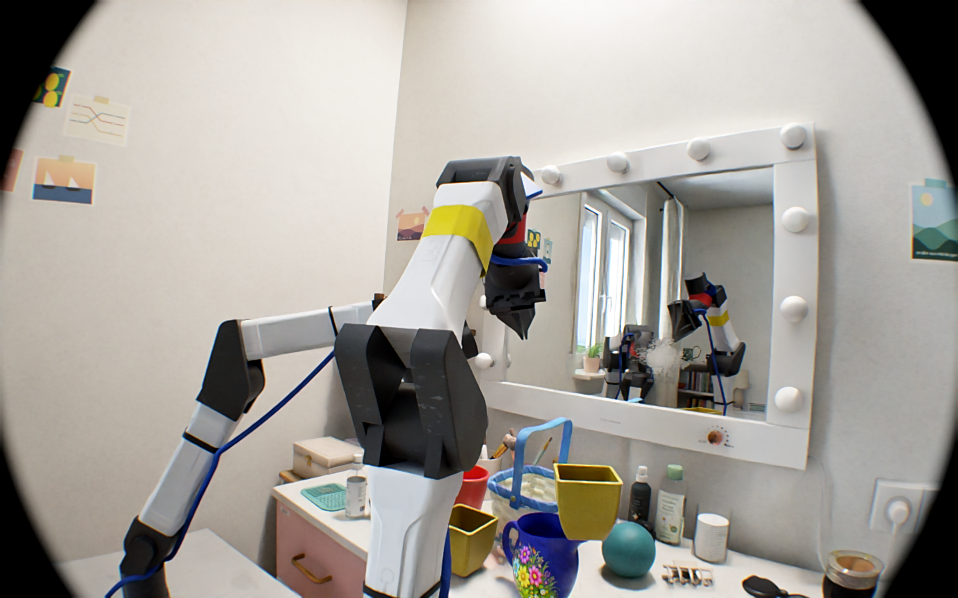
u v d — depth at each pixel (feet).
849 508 2.222
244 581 2.178
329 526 2.674
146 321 3.261
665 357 2.905
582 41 3.564
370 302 1.998
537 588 1.907
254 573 2.268
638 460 3.083
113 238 3.047
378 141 4.990
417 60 4.977
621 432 3.033
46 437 2.687
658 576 2.279
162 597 1.816
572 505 1.835
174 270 3.415
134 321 3.191
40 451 2.644
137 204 3.166
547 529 2.200
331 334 1.975
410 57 5.068
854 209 2.309
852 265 2.311
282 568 3.122
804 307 2.233
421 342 0.942
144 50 3.074
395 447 1.083
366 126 4.850
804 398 2.329
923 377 2.029
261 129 3.924
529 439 3.690
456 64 4.544
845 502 2.240
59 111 2.641
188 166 3.450
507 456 3.826
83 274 2.895
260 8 3.797
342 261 4.685
